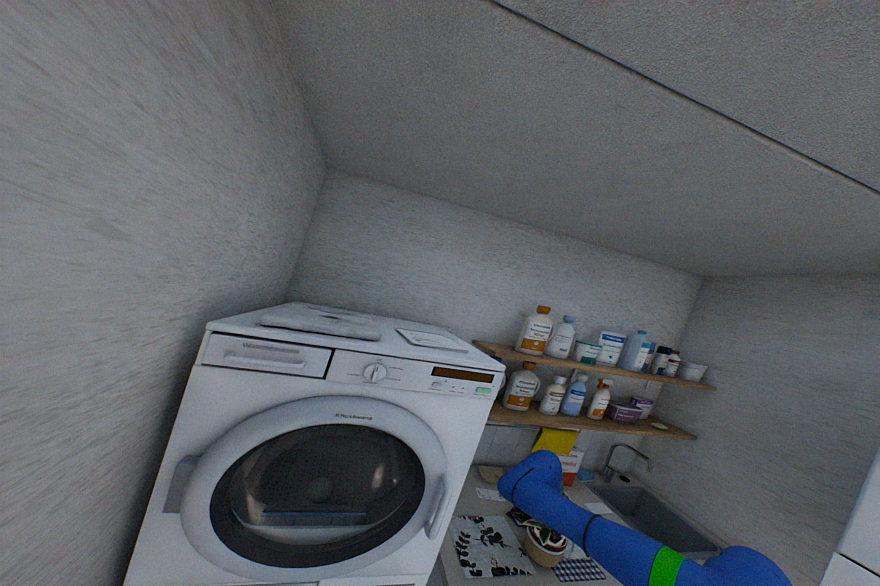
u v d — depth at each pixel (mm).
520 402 1241
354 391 557
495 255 1302
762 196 717
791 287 1256
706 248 1156
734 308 1424
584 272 1419
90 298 320
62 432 343
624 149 643
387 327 853
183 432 497
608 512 1227
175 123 353
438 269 1250
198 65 358
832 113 453
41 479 336
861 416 990
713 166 640
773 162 589
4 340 254
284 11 467
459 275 1274
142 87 299
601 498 1324
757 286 1367
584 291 1432
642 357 1334
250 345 501
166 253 412
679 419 1492
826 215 744
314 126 813
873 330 1023
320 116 757
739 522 1178
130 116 296
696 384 1340
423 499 572
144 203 348
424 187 1110
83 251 295
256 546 526
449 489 538
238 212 567
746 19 351
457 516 1036
